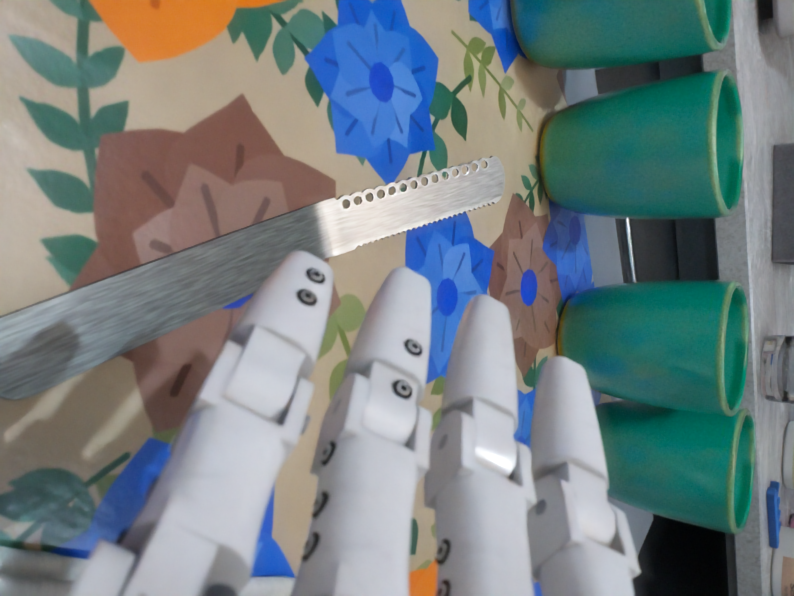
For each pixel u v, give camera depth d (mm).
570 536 96
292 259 109
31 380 156
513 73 352
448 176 260
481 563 83
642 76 604
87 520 170
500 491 95
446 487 97
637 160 331
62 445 165
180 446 74
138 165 180
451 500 94
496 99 338
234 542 65
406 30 276
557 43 335
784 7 574
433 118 293
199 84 195
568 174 361
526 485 100
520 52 358
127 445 179
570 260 419
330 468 86
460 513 91
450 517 92
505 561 84
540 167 378
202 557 62
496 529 88
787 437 819
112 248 174
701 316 343
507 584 81
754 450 424
